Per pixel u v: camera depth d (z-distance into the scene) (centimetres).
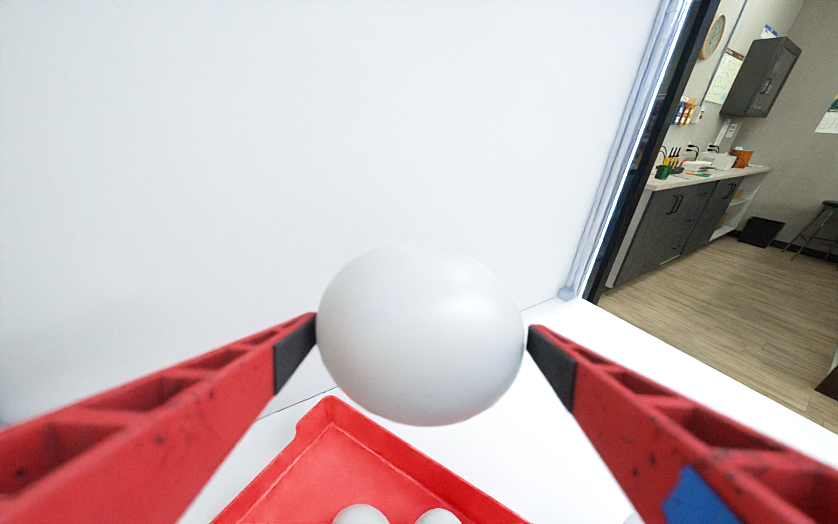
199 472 5.1
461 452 39.8
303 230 34.5
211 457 5.4
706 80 266.8
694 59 82.6
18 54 19.5
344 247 38.2
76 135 22.3
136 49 22.1
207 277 31.1
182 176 26.6
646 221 203.8
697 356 177.8
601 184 65.0
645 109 57.3
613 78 52.8
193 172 26.9
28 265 23.8
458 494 32.8
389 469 37.0
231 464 36.8
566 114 50.2
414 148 37.7
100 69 21.6
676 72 83.6
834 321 221.3
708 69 260.2
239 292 33.5
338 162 33.4
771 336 200.0
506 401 47.5
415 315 7.7
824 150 319.6
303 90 28.8
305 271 36.7
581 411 7.0
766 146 352.9
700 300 237.3
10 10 18.7
